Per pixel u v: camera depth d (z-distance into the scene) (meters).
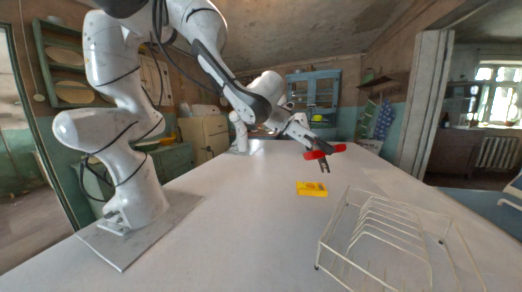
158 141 1.453
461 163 1.802
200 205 0.492
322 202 0.480
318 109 2.467
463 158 1.780
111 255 0.296
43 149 0.875
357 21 1.448
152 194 0.411
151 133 0.417
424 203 0.433
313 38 1.817
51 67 0.845
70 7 0.910
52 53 0.841
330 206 0.457
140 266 0.282
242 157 1.034
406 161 1.343
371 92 1.947
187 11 0.260
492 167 1.847
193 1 0.257
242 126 1.120
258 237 0.353
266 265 0.283
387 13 1.296
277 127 0.416
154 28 0.231
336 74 2.243
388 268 0.258
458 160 1.808
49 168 0.905
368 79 1.781
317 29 1.608
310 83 2.418
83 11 0.986
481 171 2.011
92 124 0.277
